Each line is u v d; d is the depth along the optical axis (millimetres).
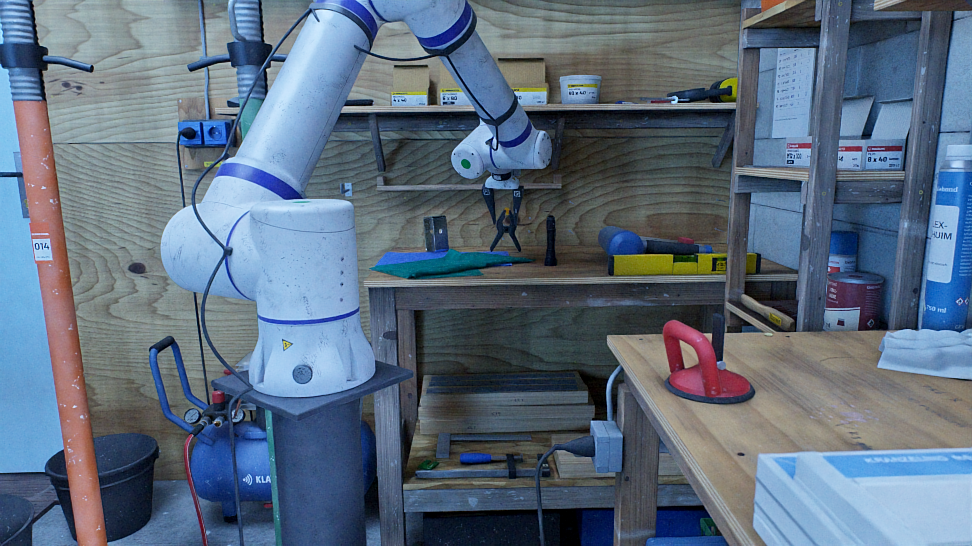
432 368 2350
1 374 2354
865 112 1430
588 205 2250
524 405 2147
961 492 517
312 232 958
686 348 1091
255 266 985
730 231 1651
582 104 1969
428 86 2108
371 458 2077
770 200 1947
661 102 2033
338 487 1054
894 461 547
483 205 2242
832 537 450
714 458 706
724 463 694
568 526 2095
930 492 515
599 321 2331
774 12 1382
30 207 1412
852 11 1204
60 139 2168
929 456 555
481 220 2252
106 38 2111
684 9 2134
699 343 841
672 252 1905
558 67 2160
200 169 2197
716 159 2174
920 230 1263
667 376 959
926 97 1215
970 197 1067
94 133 2167
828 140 1226
